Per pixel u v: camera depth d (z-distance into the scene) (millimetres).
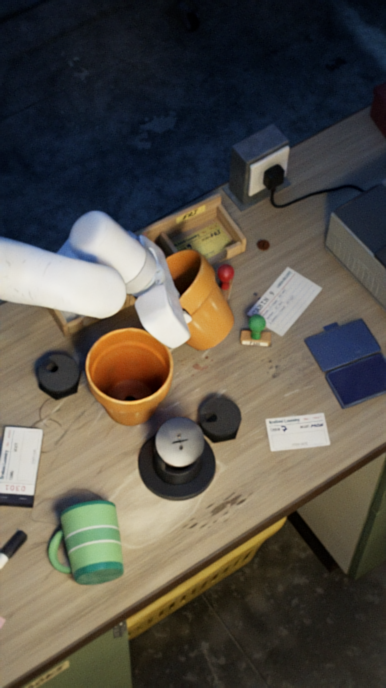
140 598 2026
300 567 3032
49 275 1785
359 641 2945
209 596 2993
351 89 3783
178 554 2064
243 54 3846
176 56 3838
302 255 2361
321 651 2931
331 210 2414
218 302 2132
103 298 1839
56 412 2190
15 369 2231
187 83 3785
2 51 3837
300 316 2294
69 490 2117
